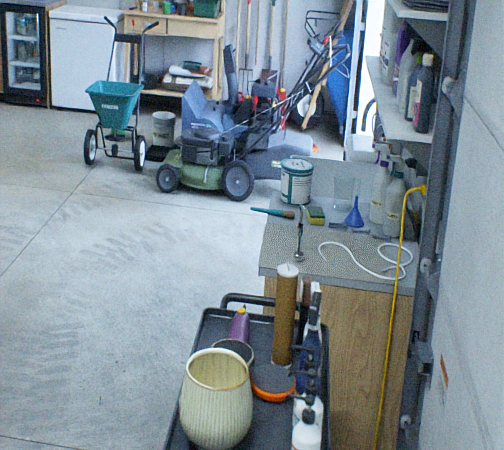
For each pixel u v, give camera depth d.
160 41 7.848
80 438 3.131
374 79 3.008
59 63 7.448
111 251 4.752
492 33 1.796
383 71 2.969
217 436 1.671
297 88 5.841
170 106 8.039
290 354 2.078
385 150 2.836
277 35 7.650
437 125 2.226
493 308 1.609
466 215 1.933
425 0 2.240
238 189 5.639
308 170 2.959
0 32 7.452
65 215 5.217
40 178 5.832
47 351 3.694
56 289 4.261
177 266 4.625
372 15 6.683
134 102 6.042
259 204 5.649
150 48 7.885
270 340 2.208
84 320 3.979
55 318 3.978
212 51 7.795
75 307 4.095
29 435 3.127
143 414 3.302
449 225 2.141
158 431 3.205
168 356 3.726
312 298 1.846
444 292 2.138
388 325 2.483
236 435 1.689
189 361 1.752
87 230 5.016
